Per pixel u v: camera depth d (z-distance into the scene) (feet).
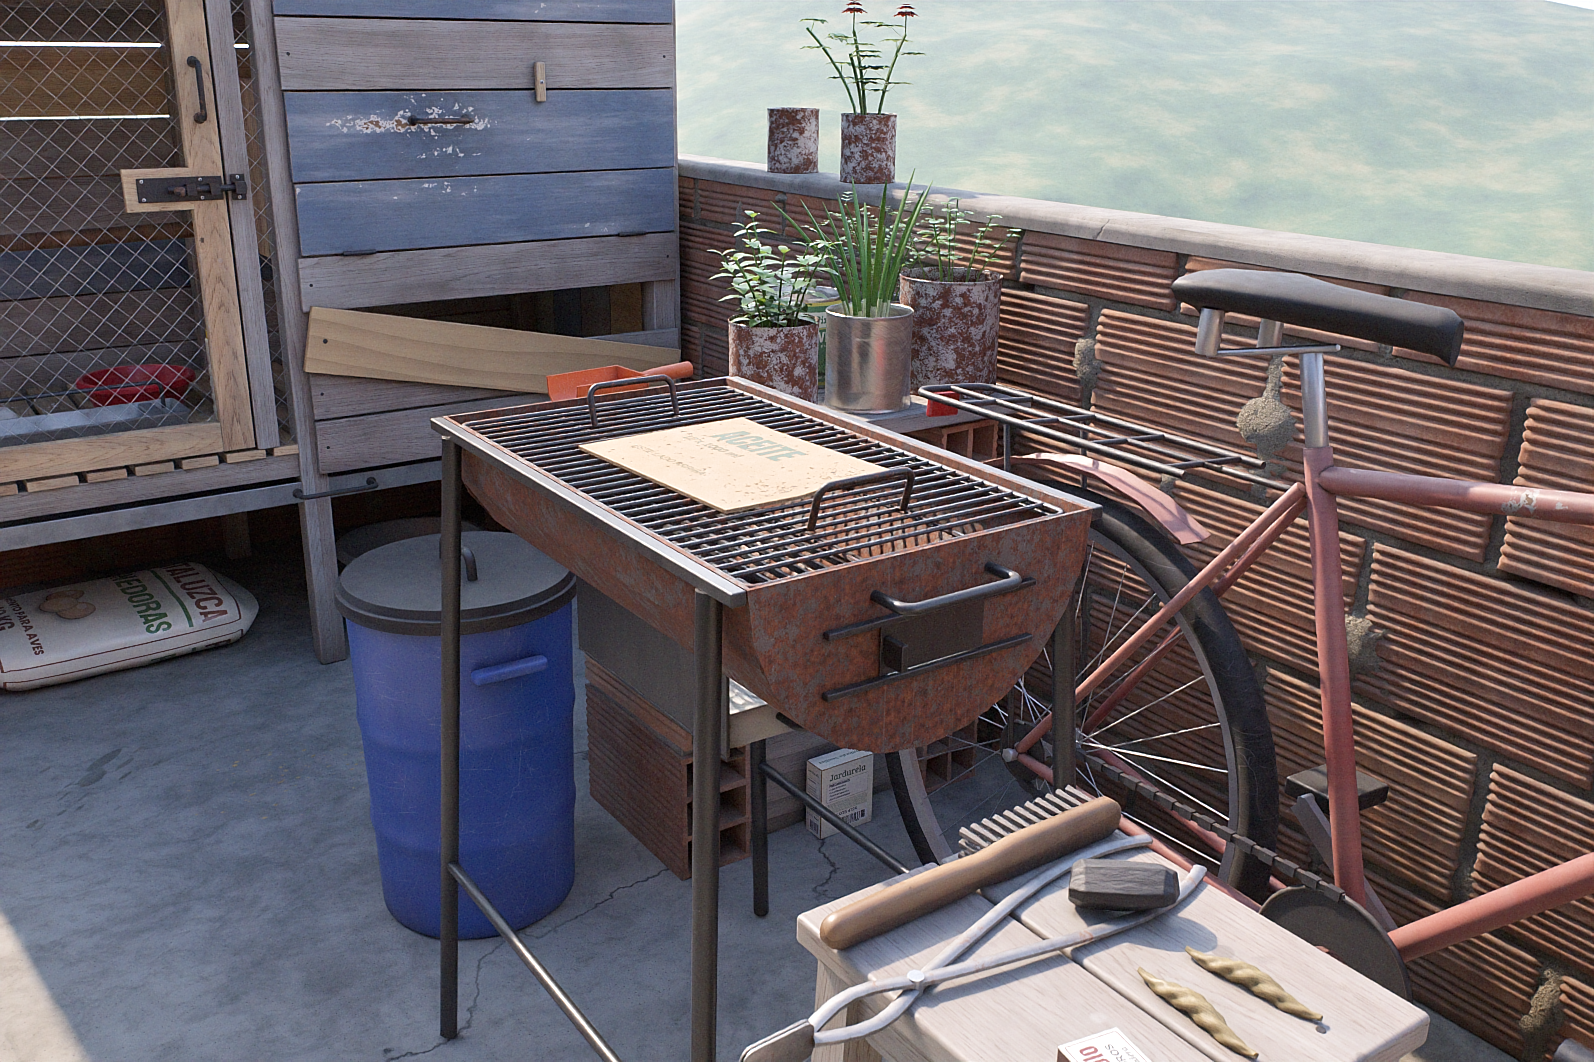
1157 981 2.786
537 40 8.639
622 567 4.009
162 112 9.842
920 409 6.711
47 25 9.310
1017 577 3.720
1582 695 5.118
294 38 7.842
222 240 7.959
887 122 8.099
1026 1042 2.650
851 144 8.143
